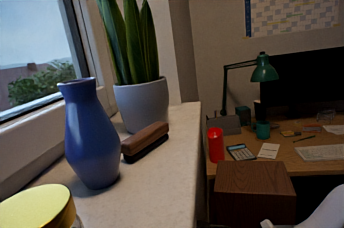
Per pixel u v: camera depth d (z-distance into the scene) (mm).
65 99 280
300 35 1541
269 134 1319
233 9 1551
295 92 1409
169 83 671
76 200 295
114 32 452
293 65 1377
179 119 556
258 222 559
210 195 2011
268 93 1427
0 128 312
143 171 342
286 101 1426
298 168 1015
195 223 250
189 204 258
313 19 1500
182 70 798
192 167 334
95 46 566
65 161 413
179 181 304
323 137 1261
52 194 162
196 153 377
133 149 362
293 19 1517
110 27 450
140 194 288
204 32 1622
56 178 358
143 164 363
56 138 391
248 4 1527
